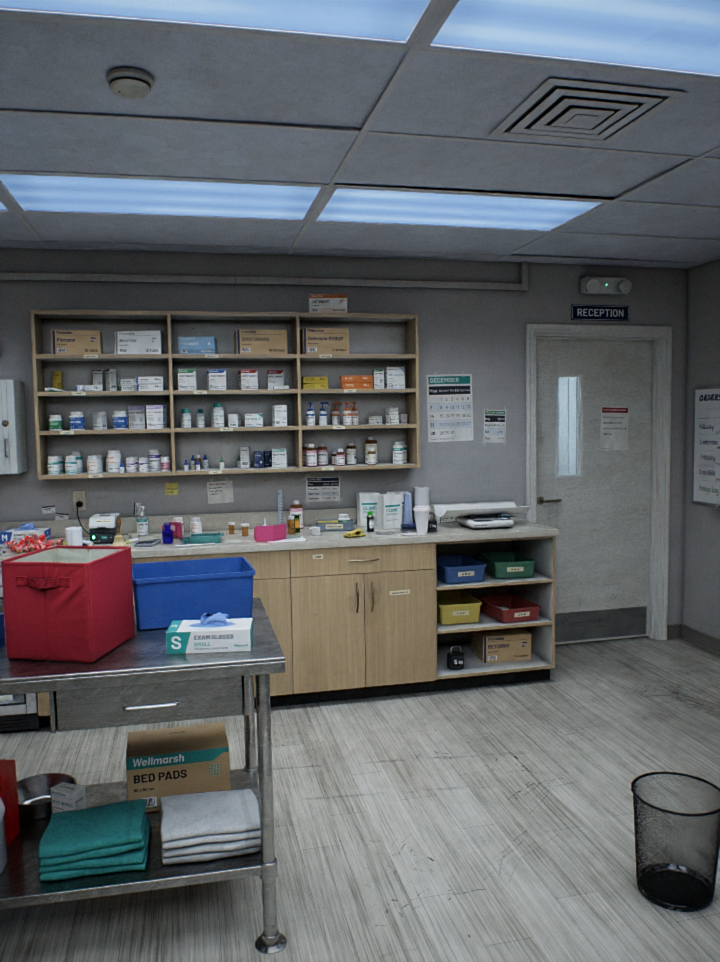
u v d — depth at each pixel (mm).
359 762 3477
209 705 2131
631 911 2377
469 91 2286
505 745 3629
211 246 4278
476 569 4357
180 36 1930
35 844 2347
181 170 2977
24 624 2126
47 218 3629
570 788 3192
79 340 4122
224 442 4521
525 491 4975
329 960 2187
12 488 4289
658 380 5155
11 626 2132
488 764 3433
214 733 2701
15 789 2394
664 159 2941
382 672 4212
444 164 2974
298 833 2880
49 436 4304
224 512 4560
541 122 2492
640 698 4192
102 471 4312
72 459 4178
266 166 2952
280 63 2098
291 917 2384
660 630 5262
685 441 5208
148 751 2557
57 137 2593
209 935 2302
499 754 3533
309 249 4403
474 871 2616
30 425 4285
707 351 4950
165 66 2097
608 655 4958
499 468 4923
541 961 2165
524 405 4929
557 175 3137
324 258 4577
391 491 4693
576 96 2317
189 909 2429
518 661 4539
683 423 5195
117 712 2077
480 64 2107
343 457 4501
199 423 4399
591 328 4974
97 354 4130
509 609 4395
